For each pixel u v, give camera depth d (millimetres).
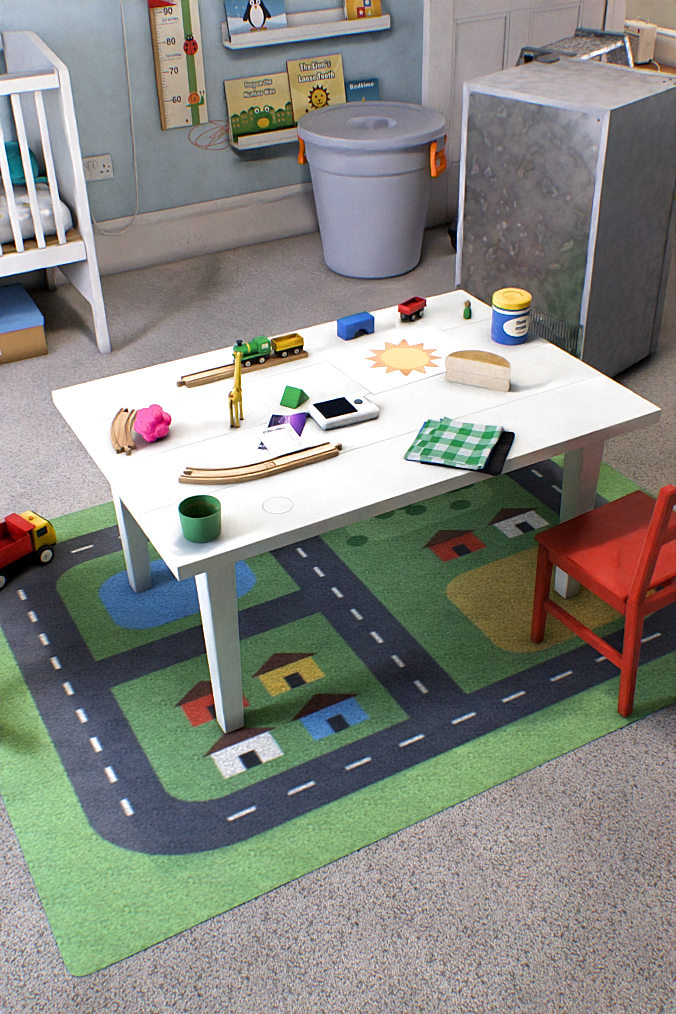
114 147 4009
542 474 2949
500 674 2303
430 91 4232
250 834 1971
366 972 1745
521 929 1803
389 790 2048
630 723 2185
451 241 4323
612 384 2306
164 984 1735
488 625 2435
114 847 1953
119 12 3790
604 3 4512
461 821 1991
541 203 3069
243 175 4309
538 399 2258
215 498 1877
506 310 2425
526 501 2842
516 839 1955
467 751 2125
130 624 2465
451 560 2638
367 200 3886
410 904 1848
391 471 2039
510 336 2457
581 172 2937
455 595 2526
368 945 1785
